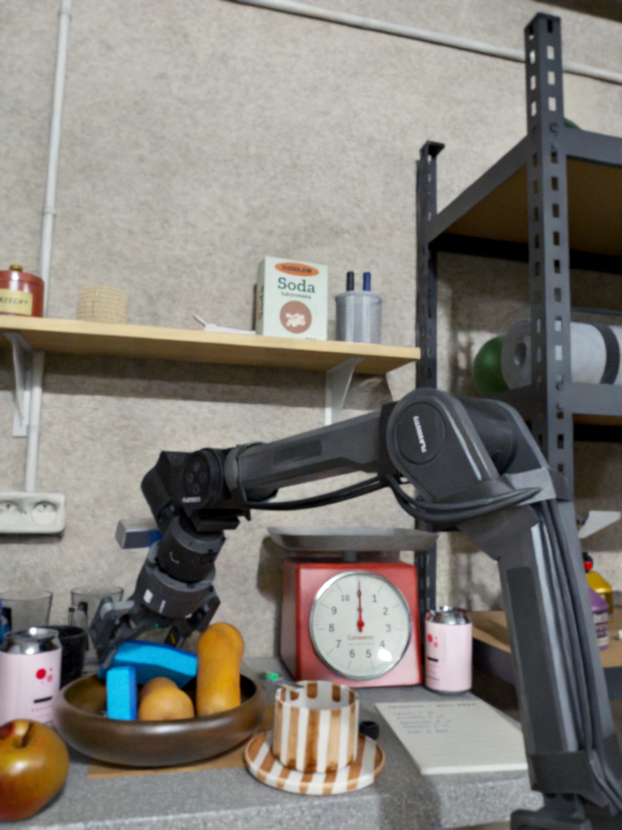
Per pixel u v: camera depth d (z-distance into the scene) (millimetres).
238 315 1191
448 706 872
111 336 972
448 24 1366
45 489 1080
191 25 1220
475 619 1143
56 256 1119
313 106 1268
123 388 1127
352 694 710
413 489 1246
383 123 1304
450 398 426
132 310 1143
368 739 728
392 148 1303
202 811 585
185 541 663
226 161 1212
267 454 579
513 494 389
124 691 662
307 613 973
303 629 965
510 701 1257
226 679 754
